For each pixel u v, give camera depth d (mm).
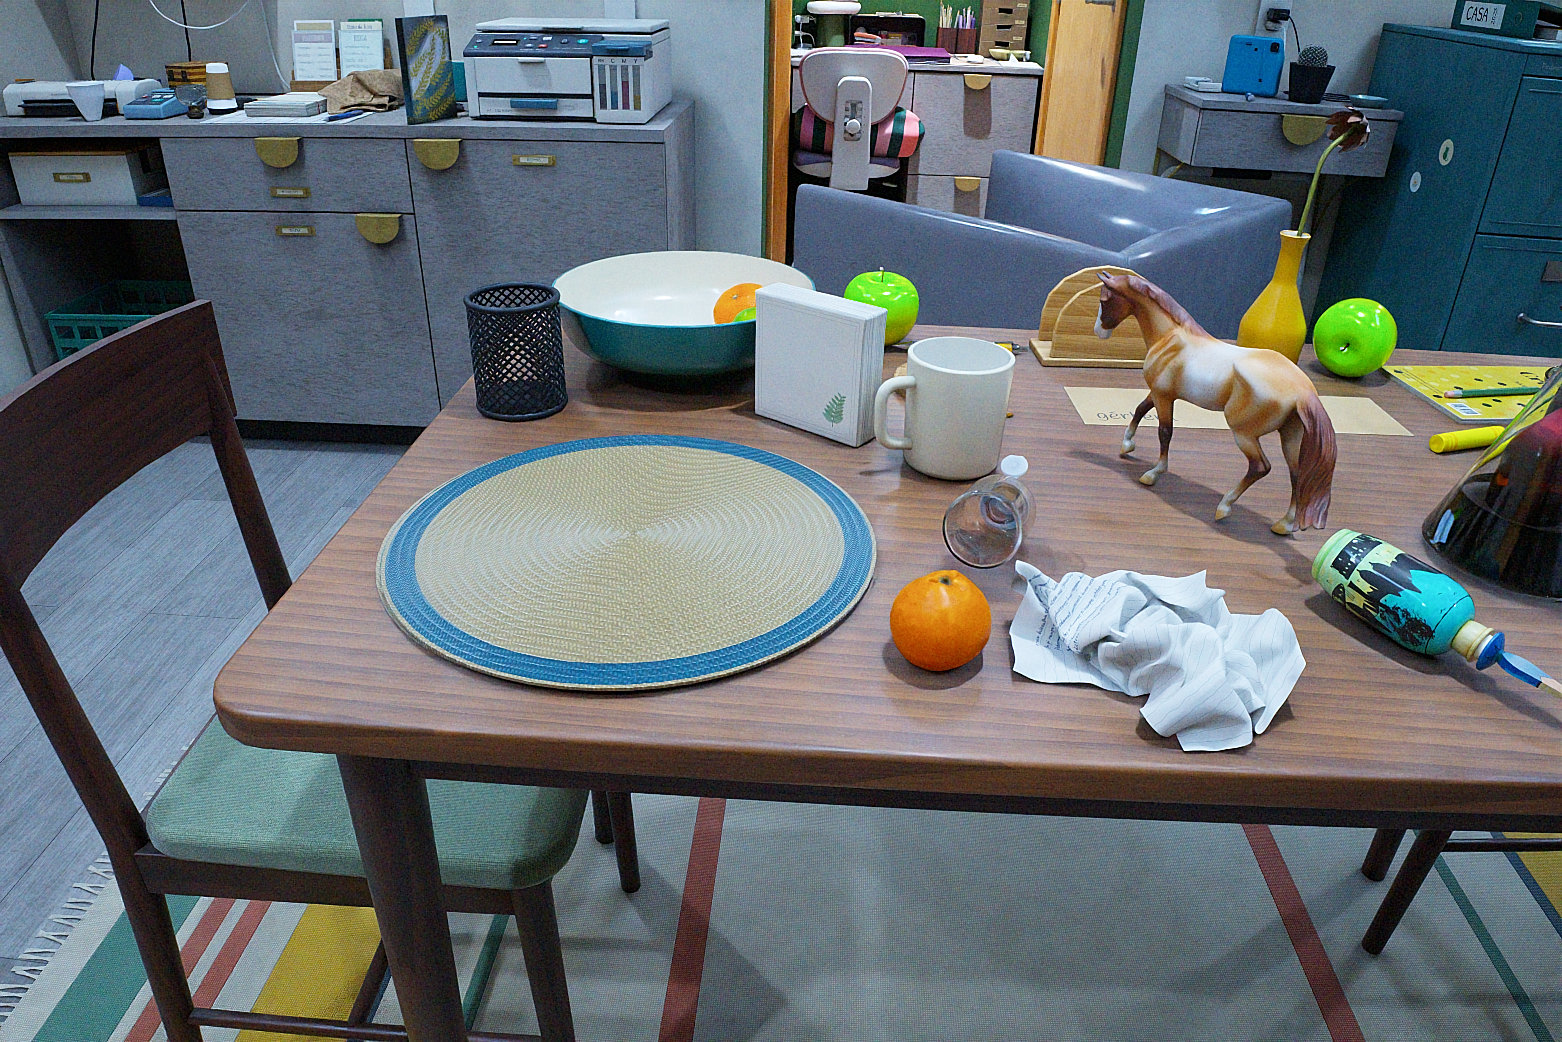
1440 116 2118
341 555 688
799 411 874
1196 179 2573
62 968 1226
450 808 871
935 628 567
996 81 3560
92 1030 1155
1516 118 1908
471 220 2233
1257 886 1393
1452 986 1247
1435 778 519
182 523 2211
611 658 582
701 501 747
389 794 631
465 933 1303
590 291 1036
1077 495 787
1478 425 929
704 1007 1220
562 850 848
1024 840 1465
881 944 1305
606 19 2368
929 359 824
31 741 1589
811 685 578
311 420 2488
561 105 2180
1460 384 1005
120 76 2394
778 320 852
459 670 582
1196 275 1695
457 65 2429
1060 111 3292
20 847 1397
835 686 578
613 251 2248
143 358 939
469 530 703
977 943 1308
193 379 1002
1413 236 2217
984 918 1343
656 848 1439
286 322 2370
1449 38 2083
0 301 2380
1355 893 1381
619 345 891
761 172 2632
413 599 631
